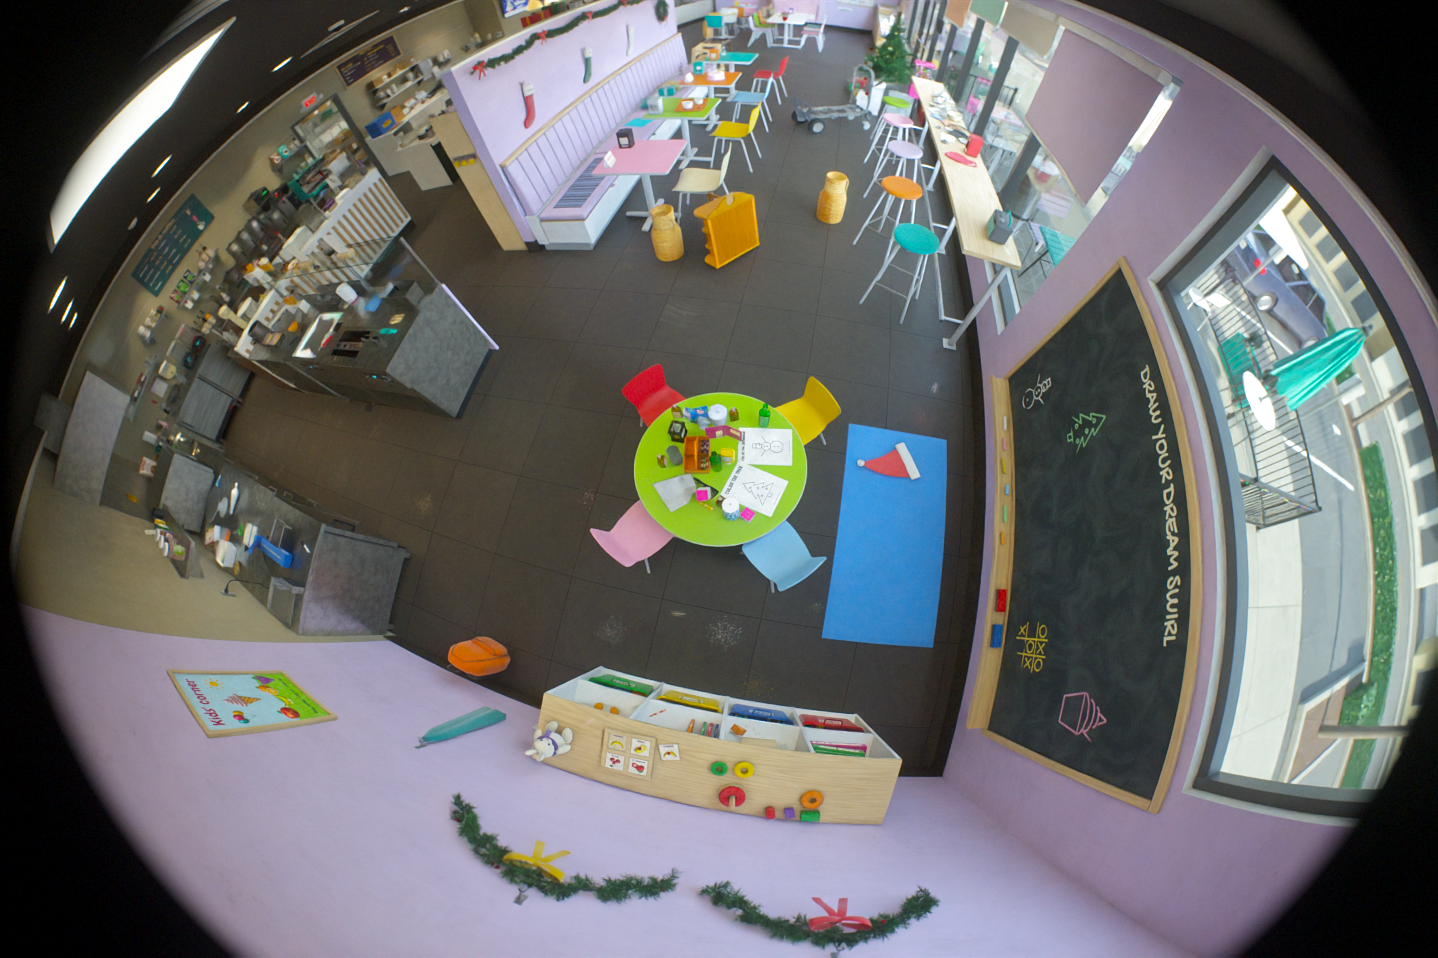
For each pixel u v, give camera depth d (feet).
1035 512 5.943
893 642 7.449
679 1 21.184
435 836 2.147
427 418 9.415
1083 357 5.097
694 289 10.581
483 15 12.892
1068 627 4.384
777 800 4.364
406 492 8.695
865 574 7.933
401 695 4.802
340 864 1.116
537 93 7.959
